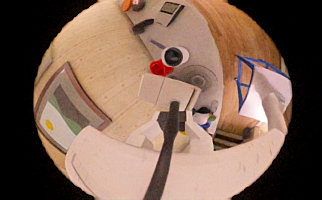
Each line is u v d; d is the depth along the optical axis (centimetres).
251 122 67.5
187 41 19.7
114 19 12.7
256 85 15.1
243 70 46.7
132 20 19.0
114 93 30.7
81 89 17.8
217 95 29.4
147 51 36.6
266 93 10.7
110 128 30.9
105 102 28.3
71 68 12.1
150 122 6.0
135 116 40.4
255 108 20.2
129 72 33.5
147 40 28.9
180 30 16.7
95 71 21.9
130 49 29.7
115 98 31.4
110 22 12.9
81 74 17.3
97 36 14.2
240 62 35.5
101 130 25.6
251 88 18.5
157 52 33.0
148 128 5.4
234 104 86.6
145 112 44.5
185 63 29.1
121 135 35.4
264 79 9.4
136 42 30.2
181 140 88.5
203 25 10.3
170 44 25.0
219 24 22.9
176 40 21.8
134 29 19.4
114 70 28.1
